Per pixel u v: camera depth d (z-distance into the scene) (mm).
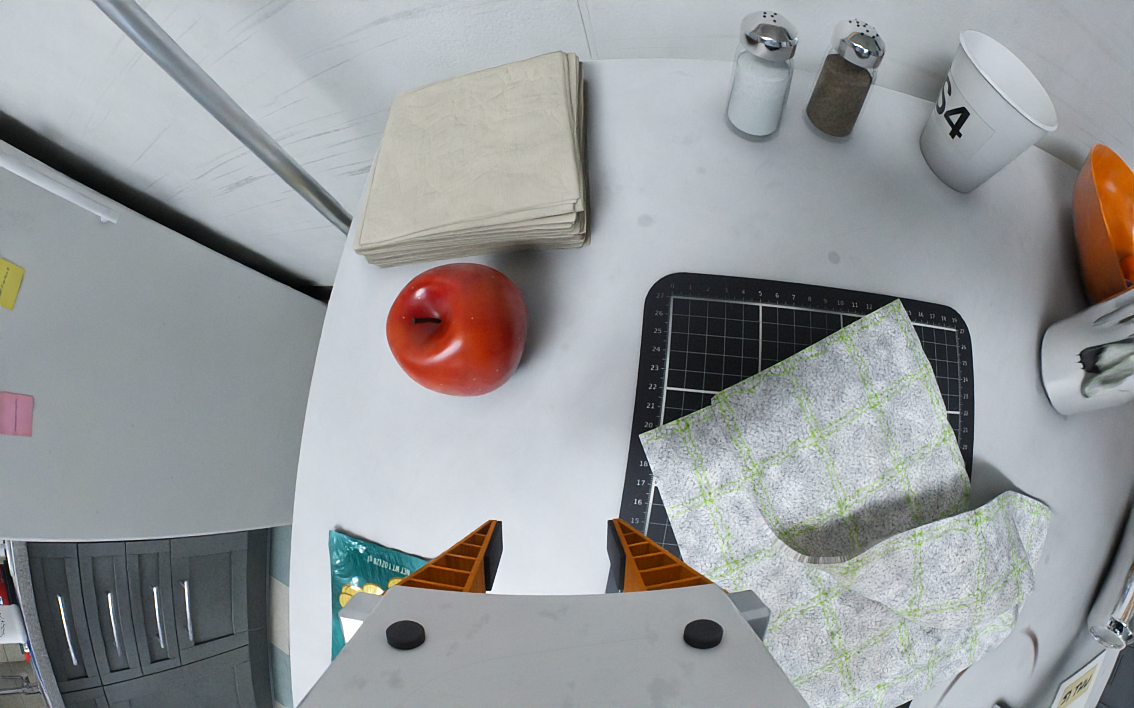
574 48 287
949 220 165
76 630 382
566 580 196
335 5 240
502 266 246
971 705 83
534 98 234
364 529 236
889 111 189
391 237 239
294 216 680
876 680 113
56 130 292
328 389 266
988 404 138
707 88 234
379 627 52
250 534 1066
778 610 154
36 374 356
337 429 257
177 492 674
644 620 55
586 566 195
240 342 858
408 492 232
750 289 199
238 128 252
